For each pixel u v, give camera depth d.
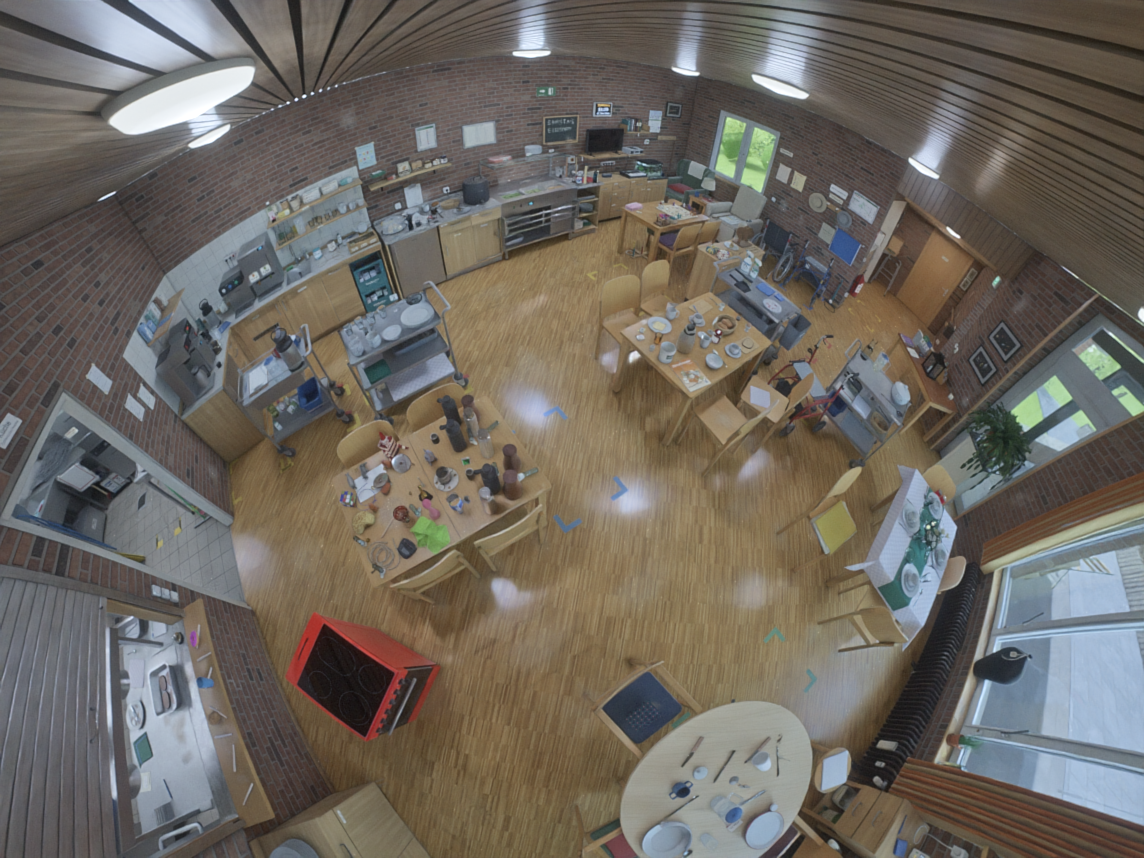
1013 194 0.469
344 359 3.664
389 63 1.400
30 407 0.558
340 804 0.995
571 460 3.072
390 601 2.342
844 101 0.808
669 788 1.152
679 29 0.572
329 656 1.388
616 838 1.075
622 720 1.582
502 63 2.841
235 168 2.000
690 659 2.176
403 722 1.610
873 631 1.635
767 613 2.333
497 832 1.339
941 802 0.616
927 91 0.247
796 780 1.054
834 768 1.086
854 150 2.900
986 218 1.791
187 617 1.208
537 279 4.466
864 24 0.166
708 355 2.712
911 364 3.137
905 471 2.360
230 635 1.584
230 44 0.207
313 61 0.564
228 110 0.743
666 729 1.869
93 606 0.612
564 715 1.954
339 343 3.811
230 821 0.581
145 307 1.712
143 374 1.598
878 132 1.274
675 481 2.985
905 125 0.600
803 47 0.360
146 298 1.730
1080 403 1.111
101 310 1.127
